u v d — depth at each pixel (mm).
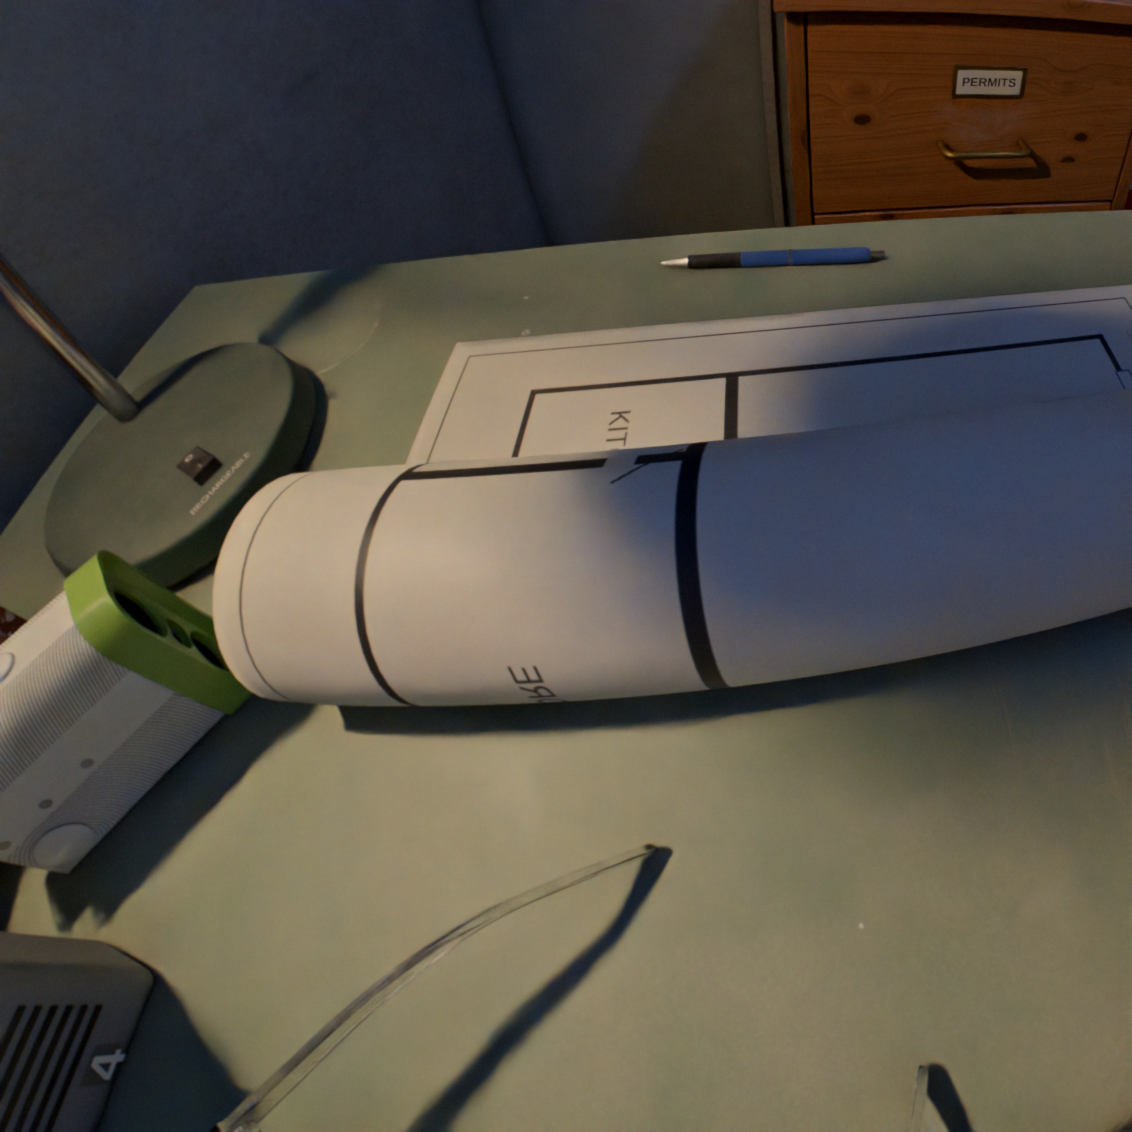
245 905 95
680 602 157
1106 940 145
